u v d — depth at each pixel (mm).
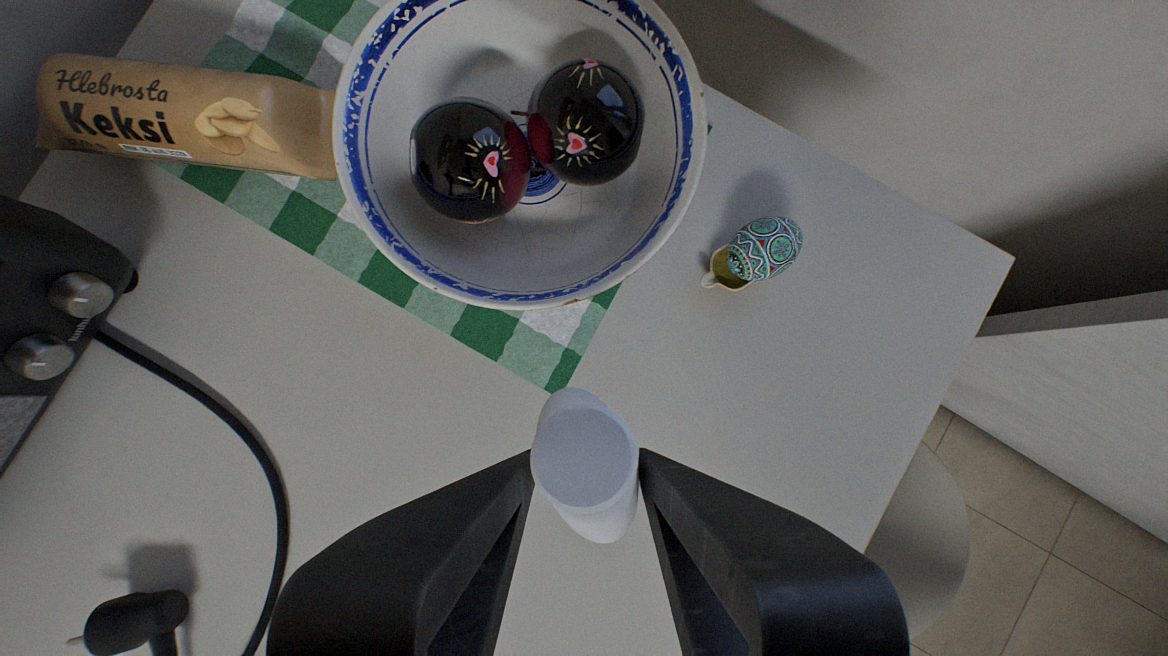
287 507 371
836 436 380
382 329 381
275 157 336
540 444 109
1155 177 598
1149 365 607
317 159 355
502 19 358
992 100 618
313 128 352
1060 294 884
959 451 1129
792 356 384
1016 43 544
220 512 370
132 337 378
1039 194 711
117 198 385
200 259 383
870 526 376
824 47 677
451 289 310
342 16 393
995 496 1123
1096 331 606
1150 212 644
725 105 398
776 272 351
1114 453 866
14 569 365
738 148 395
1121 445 827
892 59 639
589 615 368
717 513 90
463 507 94
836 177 395
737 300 387
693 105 323
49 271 306
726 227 391
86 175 386
